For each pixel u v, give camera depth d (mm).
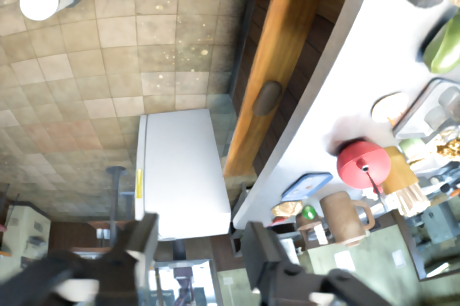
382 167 428
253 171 1199
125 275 59
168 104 1509
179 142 1372
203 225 1229
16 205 2339
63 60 1043
